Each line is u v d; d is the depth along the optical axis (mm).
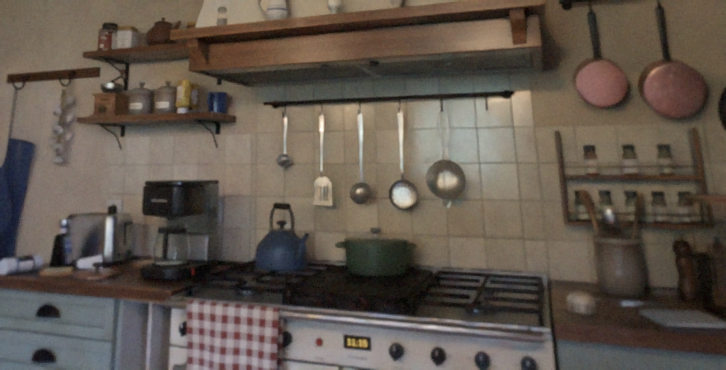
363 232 2307
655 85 1947
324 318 1617
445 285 1857
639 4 2137
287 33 2032
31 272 2225
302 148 2475
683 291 1724
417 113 2332
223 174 2581
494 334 1459
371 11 1863
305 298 1752
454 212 2200
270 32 2016
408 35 1904
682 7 2085
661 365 1421
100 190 2808
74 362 2013
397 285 1842
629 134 2048
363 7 2003
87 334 2010
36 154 2998
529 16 1780
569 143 2111
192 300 1779
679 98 1925
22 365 2077
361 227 2313
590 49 2164
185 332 1810
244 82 2531
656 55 2081
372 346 1625
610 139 2066
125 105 2788
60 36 3116
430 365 1562
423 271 2092
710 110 1986
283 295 1803
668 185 1974
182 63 2799
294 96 2541
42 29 3174
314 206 2403
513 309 1550
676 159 1981
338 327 1669
